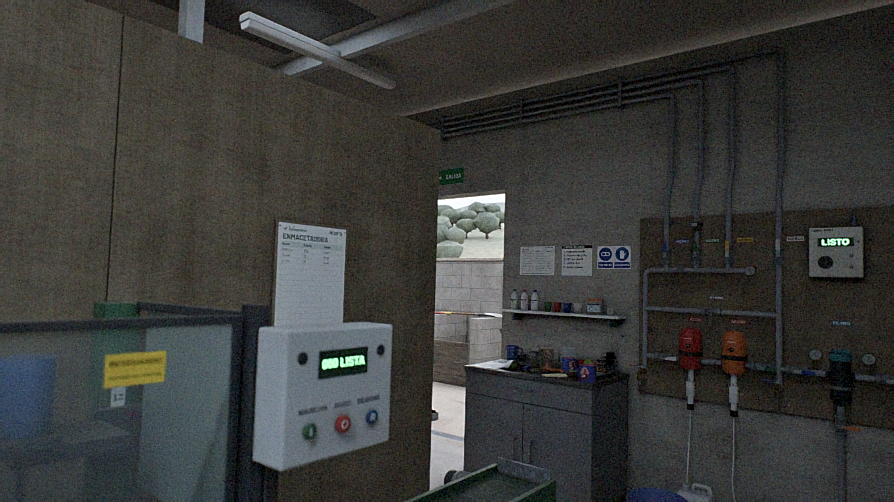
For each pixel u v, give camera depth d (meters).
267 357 0.978
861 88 3.036
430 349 2.360
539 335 4.199
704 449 3.428
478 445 3.793
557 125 4.206
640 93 3.764
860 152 3.022
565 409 3.403
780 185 3.146
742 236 3.346
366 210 2.081
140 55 1.460
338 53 3.782
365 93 4.877
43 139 1.291
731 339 3.194
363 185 2.071
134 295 1.442
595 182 3.985
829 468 3.027
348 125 2.017
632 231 3.794
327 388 1.014
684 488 3.275
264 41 3.885
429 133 2.369
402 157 2.237
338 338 1.035
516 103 4.386
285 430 0.943
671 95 3.627
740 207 3.380
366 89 4.774
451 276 9.240
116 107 1.413
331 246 1.938
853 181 3.034
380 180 2.140
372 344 1.102
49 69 1.302
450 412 6.096
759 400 3.239
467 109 4.766
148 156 1.473
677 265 3.574
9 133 1.242
